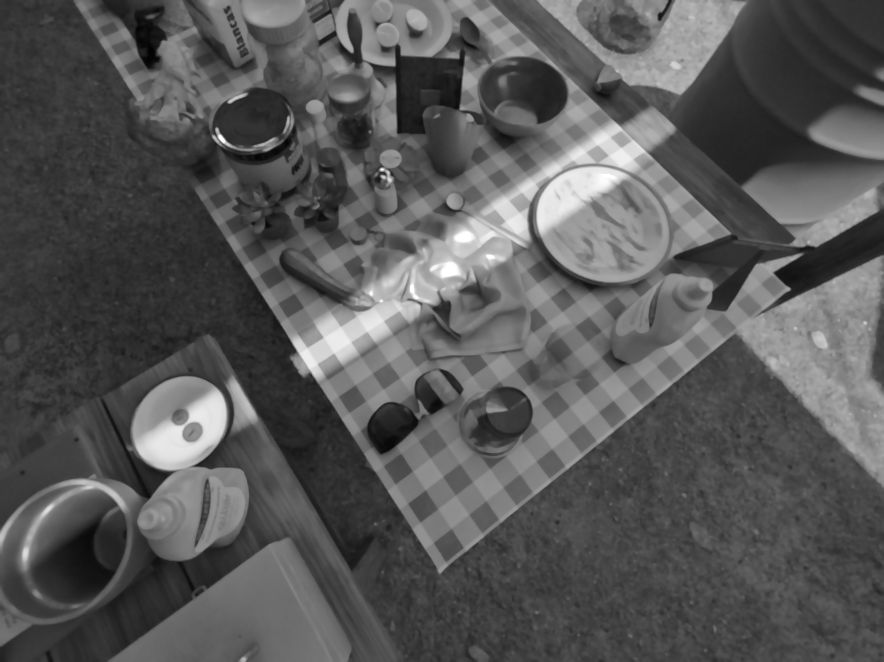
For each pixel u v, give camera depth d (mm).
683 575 1237
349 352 662
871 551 1265
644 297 611
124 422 625
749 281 712
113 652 537
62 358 1405
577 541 1260
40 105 1723
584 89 1229
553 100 779
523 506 1287
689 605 1215
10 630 542
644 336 574
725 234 740
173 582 562
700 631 1195
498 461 616
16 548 478
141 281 1494
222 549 575
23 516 477
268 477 605
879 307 1515
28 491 593
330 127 796
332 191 663
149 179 1628
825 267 1038
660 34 1912
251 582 485
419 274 687
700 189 1129
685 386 1412
